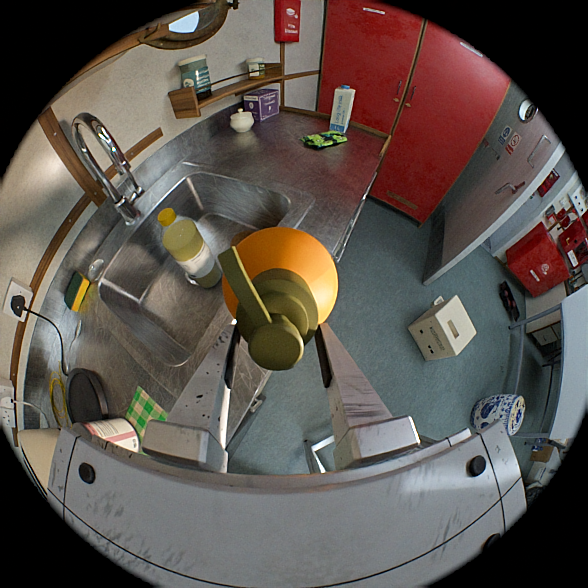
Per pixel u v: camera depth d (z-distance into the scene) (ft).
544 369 3.510
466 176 3.246
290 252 0.371
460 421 3.389
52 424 0.727
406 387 3.760
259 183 1.500
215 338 1.099
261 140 1.777
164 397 0.983
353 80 2.307
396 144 3.317
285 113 2.095
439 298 4.330
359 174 1.591
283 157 1.649
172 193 1.547
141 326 1.374
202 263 1.439
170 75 0.788
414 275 4.619
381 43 1.135
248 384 1.034
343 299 4.377
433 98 1.793
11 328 0.460
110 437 0.642
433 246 4.560
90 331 1.082
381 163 4.003
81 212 0.982
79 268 1.178
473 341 4.060
